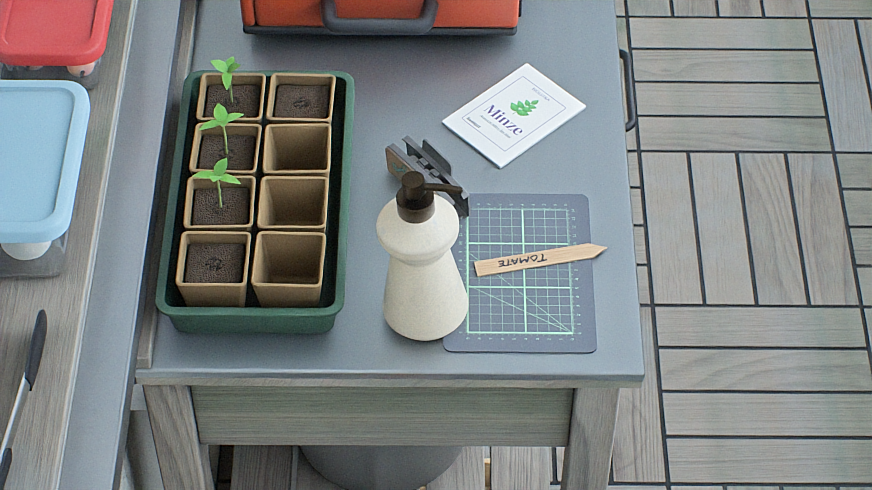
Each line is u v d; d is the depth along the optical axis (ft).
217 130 5.392
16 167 4.850
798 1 9.855
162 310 4.996
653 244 8.754
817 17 9.784
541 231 5.368
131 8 5.596
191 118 5.512
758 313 8.490
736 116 9.313
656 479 7.907
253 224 5.372
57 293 4.881
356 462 5.970
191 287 4.999
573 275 5.262
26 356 4.747
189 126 5.478
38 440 4.580
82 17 5.293
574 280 5.251
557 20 5.955
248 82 5.529
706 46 9.626
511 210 5.419
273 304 5.077
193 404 5.314
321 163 5.479
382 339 5.121
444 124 5.641
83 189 5.118
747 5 9.833
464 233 5.361
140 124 5.429
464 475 6.242
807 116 9.316
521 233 5.363
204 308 5.001
